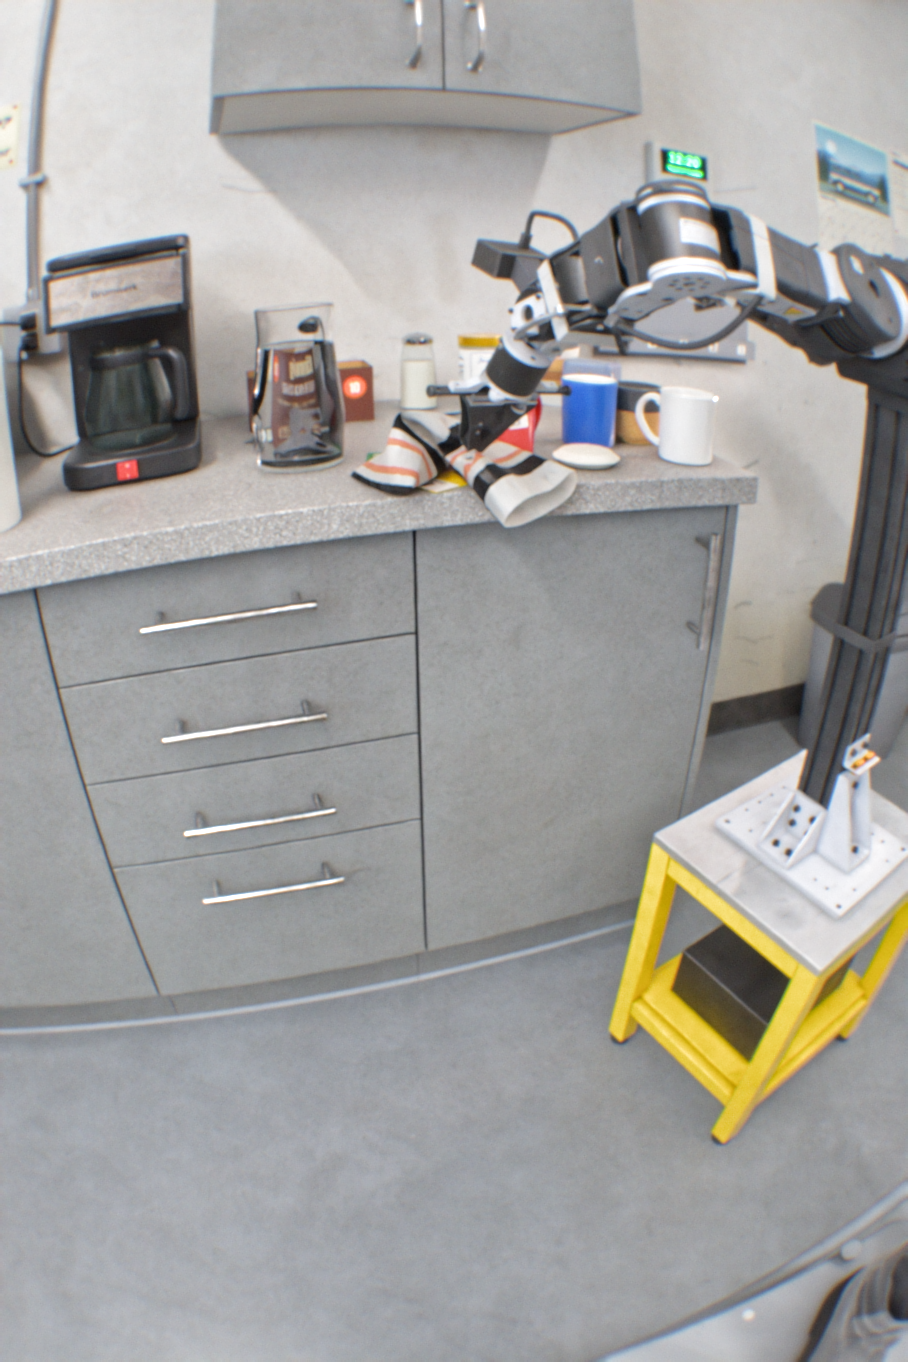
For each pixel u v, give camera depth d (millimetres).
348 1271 879
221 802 1033
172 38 952
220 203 1167
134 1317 749
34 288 1115
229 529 828
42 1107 1085
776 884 936
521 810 1185
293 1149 1078
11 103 914
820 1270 472
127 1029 1271
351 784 1077
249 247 1226
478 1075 1216
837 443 1765
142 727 949
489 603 1006
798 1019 857
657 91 1225
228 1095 1165
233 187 1158
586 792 1207
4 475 830
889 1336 298
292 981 1325
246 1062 1231
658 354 1532
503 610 1016
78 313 845
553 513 926
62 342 1199
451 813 1150
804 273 526
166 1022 1295
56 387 1241
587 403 1027
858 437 1774
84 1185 959
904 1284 381
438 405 1349
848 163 1380
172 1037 1266
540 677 1081
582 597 1040
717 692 2023
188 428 1080
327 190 1209
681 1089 1154
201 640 920
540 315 674
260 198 1184
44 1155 996
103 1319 731
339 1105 1161
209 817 1039
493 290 1386
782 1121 1059
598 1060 1228
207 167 1123
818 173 1384
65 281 818
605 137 1266
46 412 1256
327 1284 856
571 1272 866
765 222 1431
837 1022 1082
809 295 532
